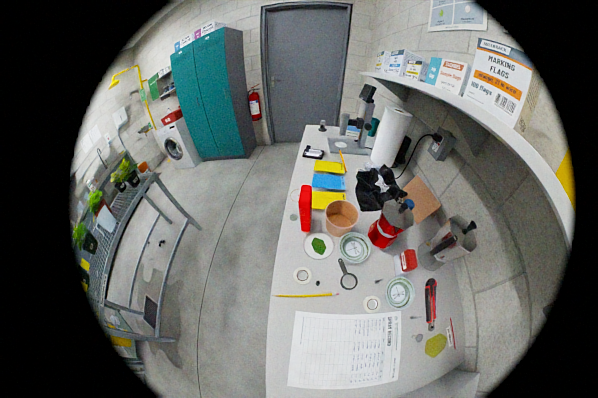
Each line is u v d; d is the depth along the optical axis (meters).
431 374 0.137
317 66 1.339
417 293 0.317
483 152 0.257
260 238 1.188
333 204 0.431
